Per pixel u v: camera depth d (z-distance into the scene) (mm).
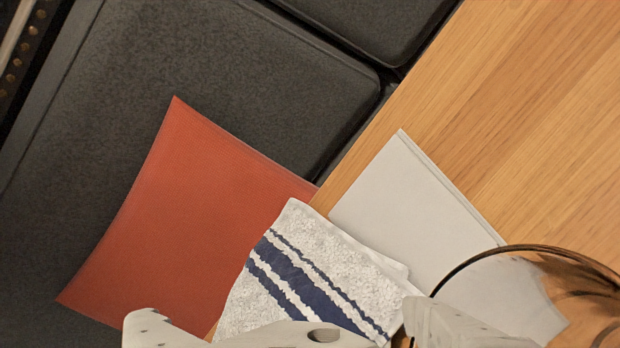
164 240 721
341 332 87
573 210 341
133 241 733
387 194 445
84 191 730
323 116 830
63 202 728
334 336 89
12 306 812
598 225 328
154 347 114
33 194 700
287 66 739
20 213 711
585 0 368
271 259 478
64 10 657
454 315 136
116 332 961
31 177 684
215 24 652
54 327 883
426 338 144
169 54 652
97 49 612
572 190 344
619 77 340
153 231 720
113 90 651
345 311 408
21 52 656
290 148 845
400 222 429
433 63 448
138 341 118
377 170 459
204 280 743
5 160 681
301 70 754
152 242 726
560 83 366
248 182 704
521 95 385
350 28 746
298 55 738
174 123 682
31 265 776
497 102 397
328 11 711
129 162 731
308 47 743
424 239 410
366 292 410
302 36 735
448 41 442
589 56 357
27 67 671
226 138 701
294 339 84
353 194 472
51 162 680
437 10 791
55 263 793
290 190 724
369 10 736
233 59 695
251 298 461
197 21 639
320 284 429
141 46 630
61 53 620
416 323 151
